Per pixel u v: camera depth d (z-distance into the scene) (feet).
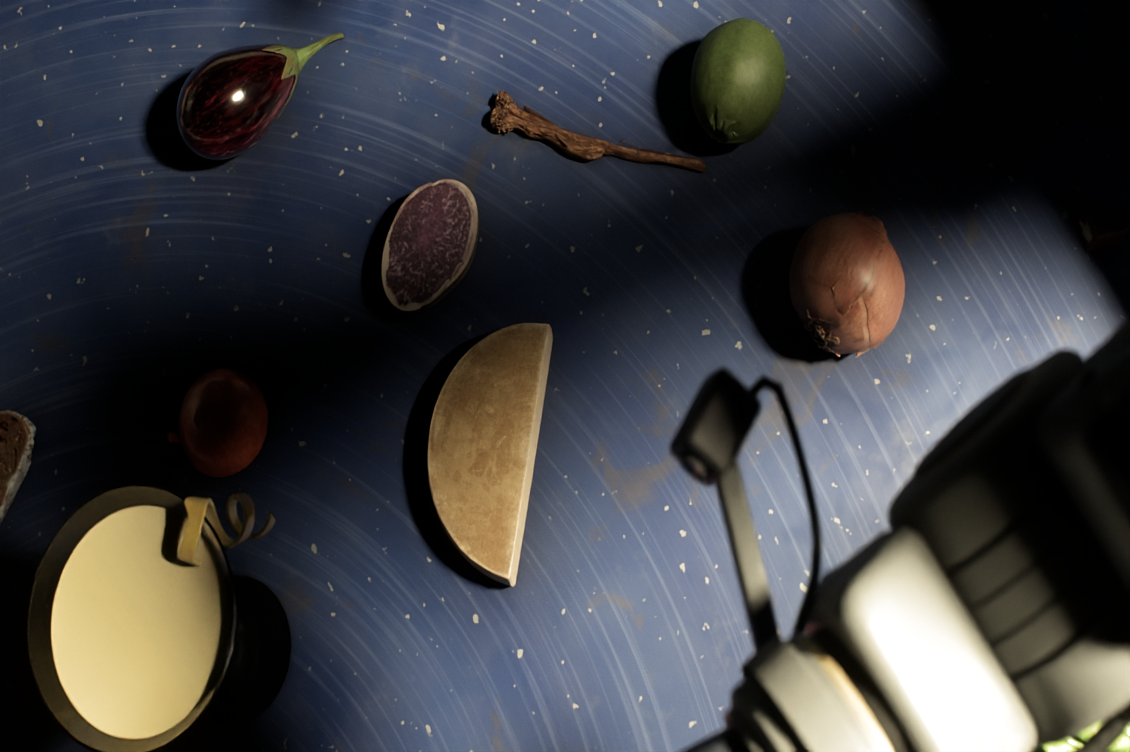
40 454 2.871
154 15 3.058
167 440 2.857
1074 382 1.113
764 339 2.808
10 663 2.786
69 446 2.870
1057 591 1.136
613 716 2.679
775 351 2.801
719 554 2.727
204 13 3.050
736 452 1.313
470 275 2.881
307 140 2.969
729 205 2.871
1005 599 1.160
